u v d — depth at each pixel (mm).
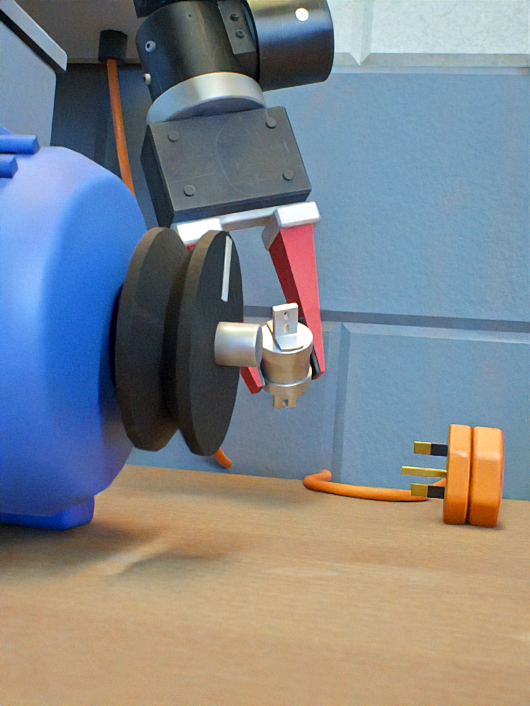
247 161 502
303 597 254
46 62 356
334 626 223
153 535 347
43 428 255
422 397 674
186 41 508
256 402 695
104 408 282
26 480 264
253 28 523
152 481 569
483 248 673
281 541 357
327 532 394
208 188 492
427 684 180
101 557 292
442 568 322
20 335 246
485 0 687
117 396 265
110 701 156
